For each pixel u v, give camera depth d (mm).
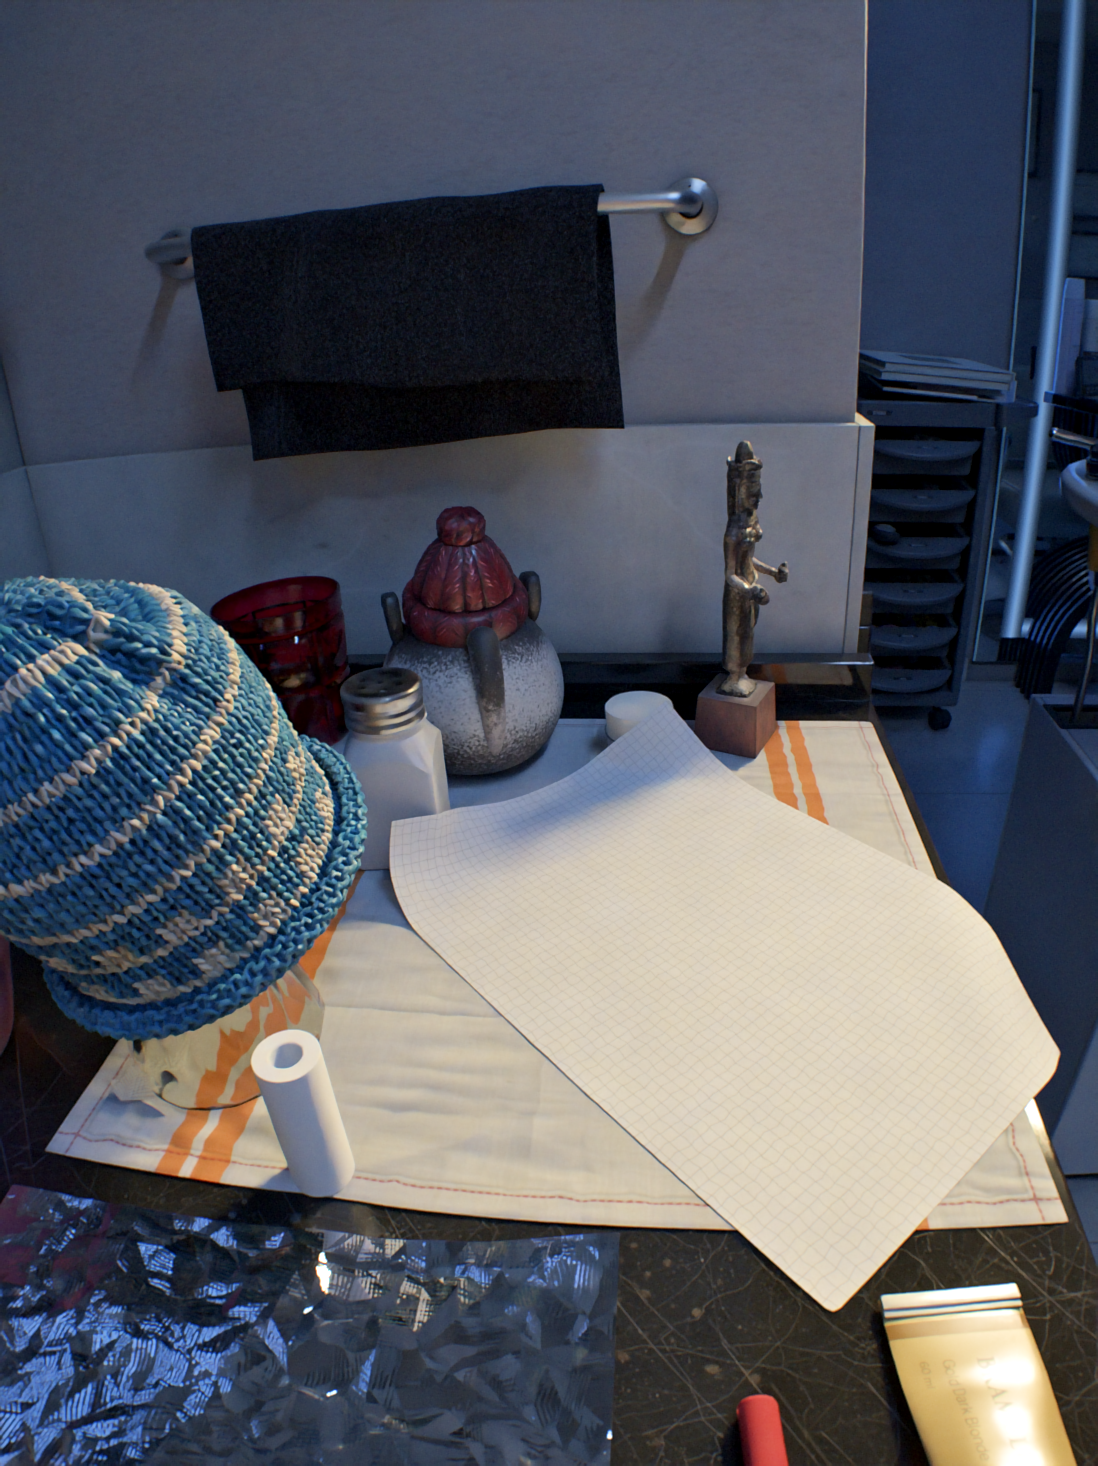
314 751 348
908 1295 237
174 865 248
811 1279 250
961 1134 291
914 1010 346
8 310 568
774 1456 196
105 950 253
